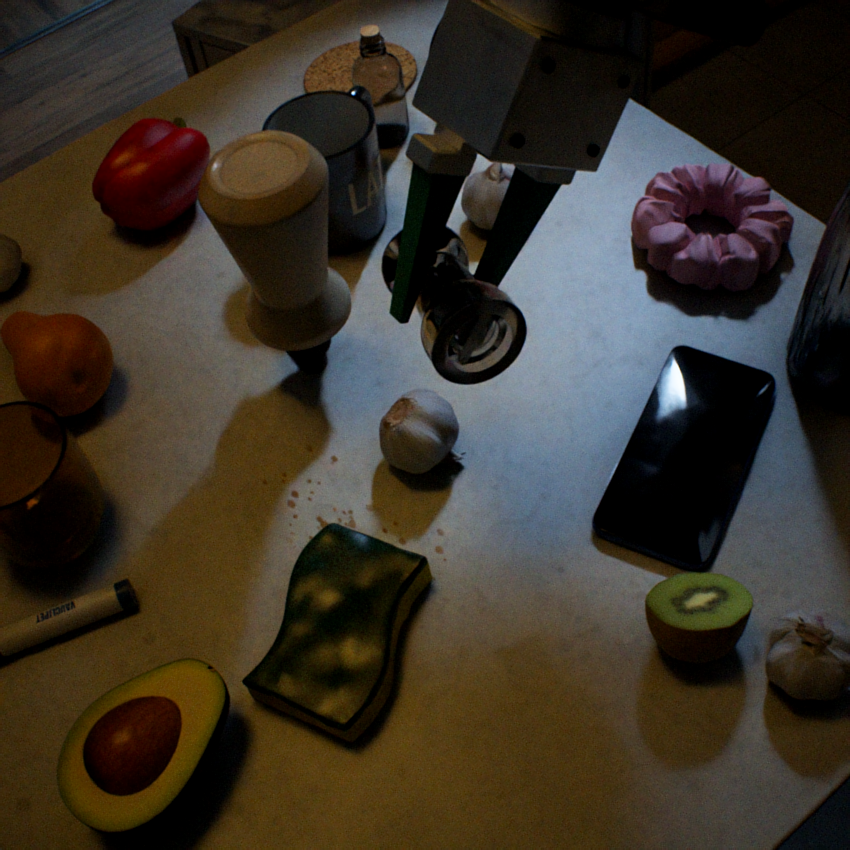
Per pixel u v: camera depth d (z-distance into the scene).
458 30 0.446
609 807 0.512
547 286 0.724
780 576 0.577
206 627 0.596
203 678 0.533
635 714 0.540
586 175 0.787
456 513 0.624
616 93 0.459
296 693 0.539
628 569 0.591
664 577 0.585
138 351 0.728
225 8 1.109
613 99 0.460
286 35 0.944
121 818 0.492
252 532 0.631
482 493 0.631
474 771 0.531
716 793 0.510
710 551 0.581
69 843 0.527
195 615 0.602
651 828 0.503
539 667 0.562
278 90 0.892
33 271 0.790
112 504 0.654
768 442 0.630
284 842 0.518
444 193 0.470
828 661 0.503
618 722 0.538
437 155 0.449
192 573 0.618
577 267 0.731
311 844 0.517
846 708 0.527
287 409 0.684
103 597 0.595
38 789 0.546
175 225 0.802
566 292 0.719
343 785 0.534
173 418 0.689
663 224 0.705
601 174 0.786
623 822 0.507
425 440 0.609
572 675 0.557
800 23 2.102
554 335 0.697
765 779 0.511
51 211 0.831
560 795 0.519
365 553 0.584
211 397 0.696
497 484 0.633
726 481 0.607
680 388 0.650
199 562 0.622
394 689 0.563
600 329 0.696
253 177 0.561
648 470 0.617
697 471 0.613
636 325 0.695
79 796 0.500
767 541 0.591
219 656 0.585
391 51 0.899
